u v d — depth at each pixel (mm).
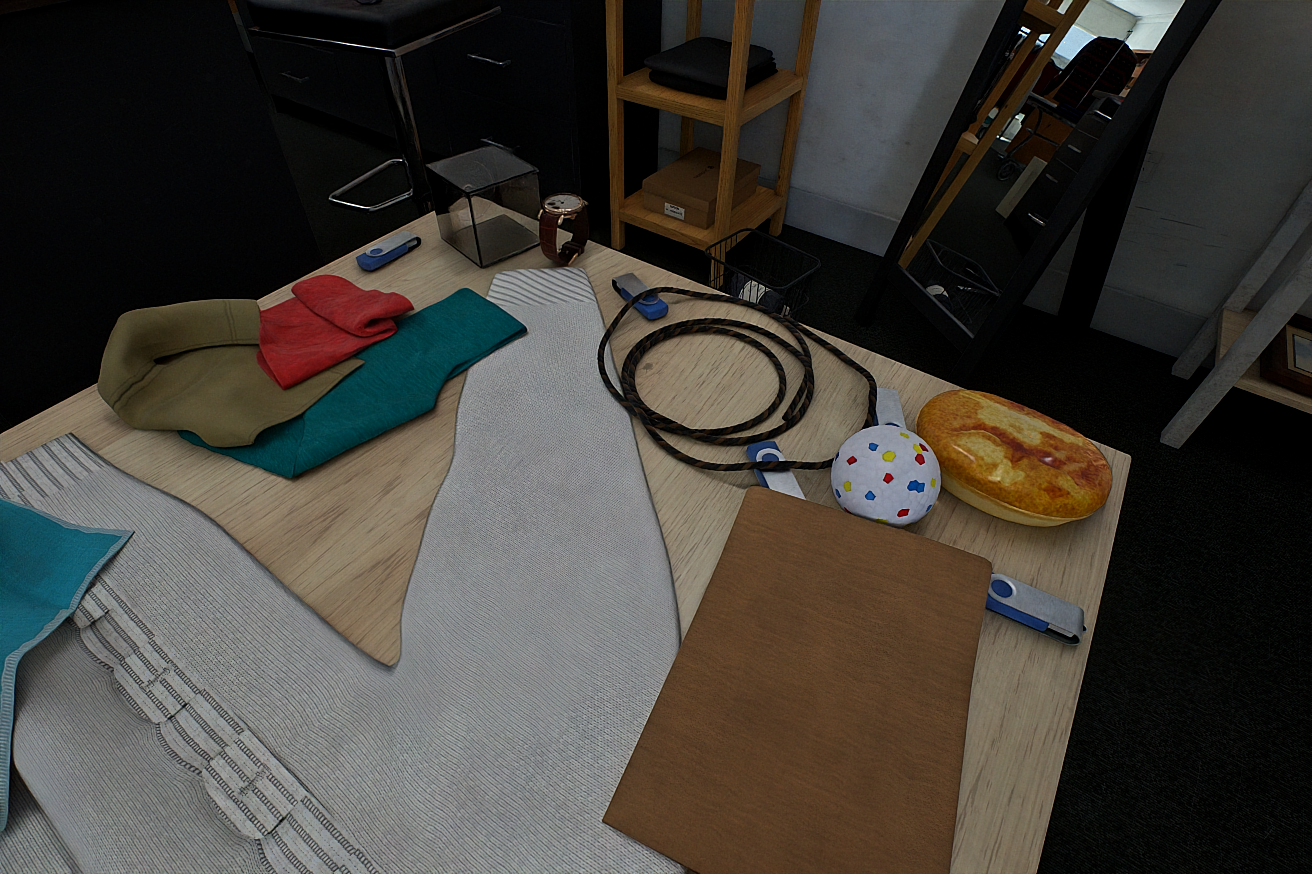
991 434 420
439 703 325
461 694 328
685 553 397
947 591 363
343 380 496
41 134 930
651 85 1727
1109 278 1751
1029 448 413
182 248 1159
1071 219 1219
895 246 1663
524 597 368
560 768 304
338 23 1194
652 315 558
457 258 629
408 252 633
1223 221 1531
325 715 320
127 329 458
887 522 381
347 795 295
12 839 279
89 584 363
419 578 377
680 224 1923
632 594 371
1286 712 1071
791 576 379
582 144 1988
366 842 282
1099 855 923
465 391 491
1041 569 393
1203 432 1548
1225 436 1540
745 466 427
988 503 411
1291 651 1149
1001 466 404
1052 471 399
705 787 299
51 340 1049
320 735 313
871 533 378
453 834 285
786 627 359
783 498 403
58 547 376
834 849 284
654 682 336
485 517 407
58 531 383
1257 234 1507
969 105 1418
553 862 278
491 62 1921
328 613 363
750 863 279
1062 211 1233
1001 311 1377
